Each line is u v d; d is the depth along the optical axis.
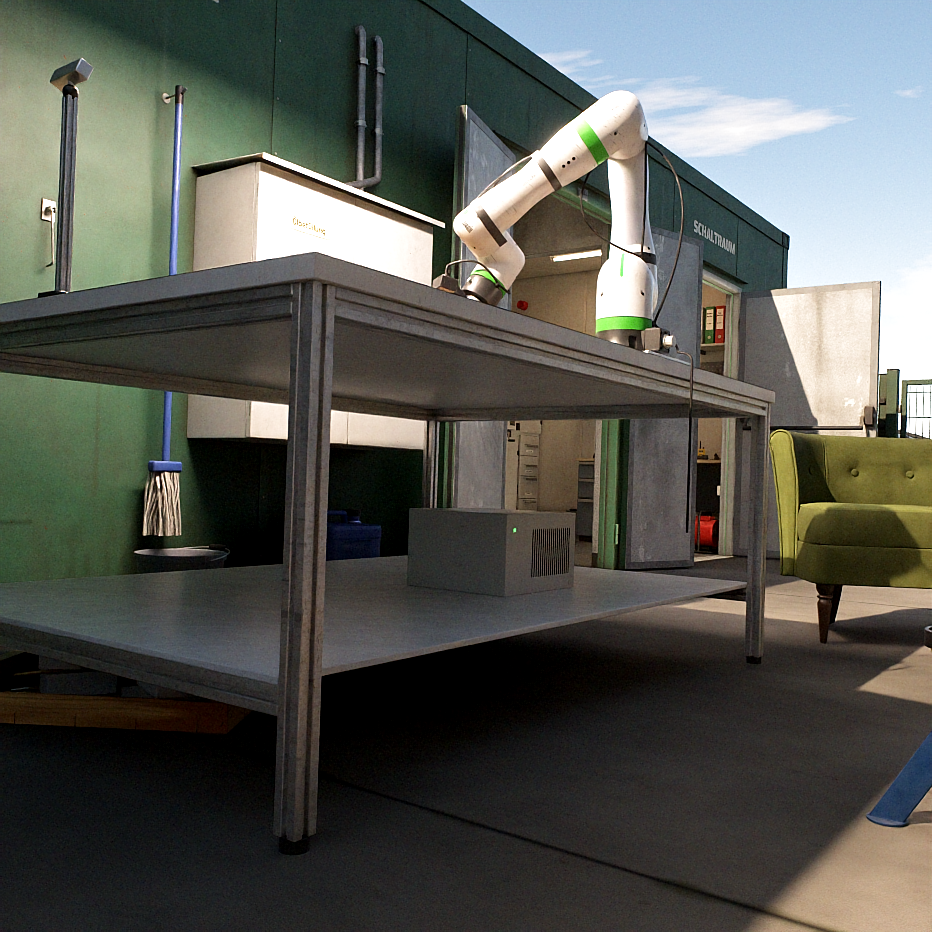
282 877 1.170
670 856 1.279
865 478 3.603
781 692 2.348
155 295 1.430
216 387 2.660
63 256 1.647
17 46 2.644
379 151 3.786
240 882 1.152
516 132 4.667
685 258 5.830
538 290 9.420
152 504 2.975
